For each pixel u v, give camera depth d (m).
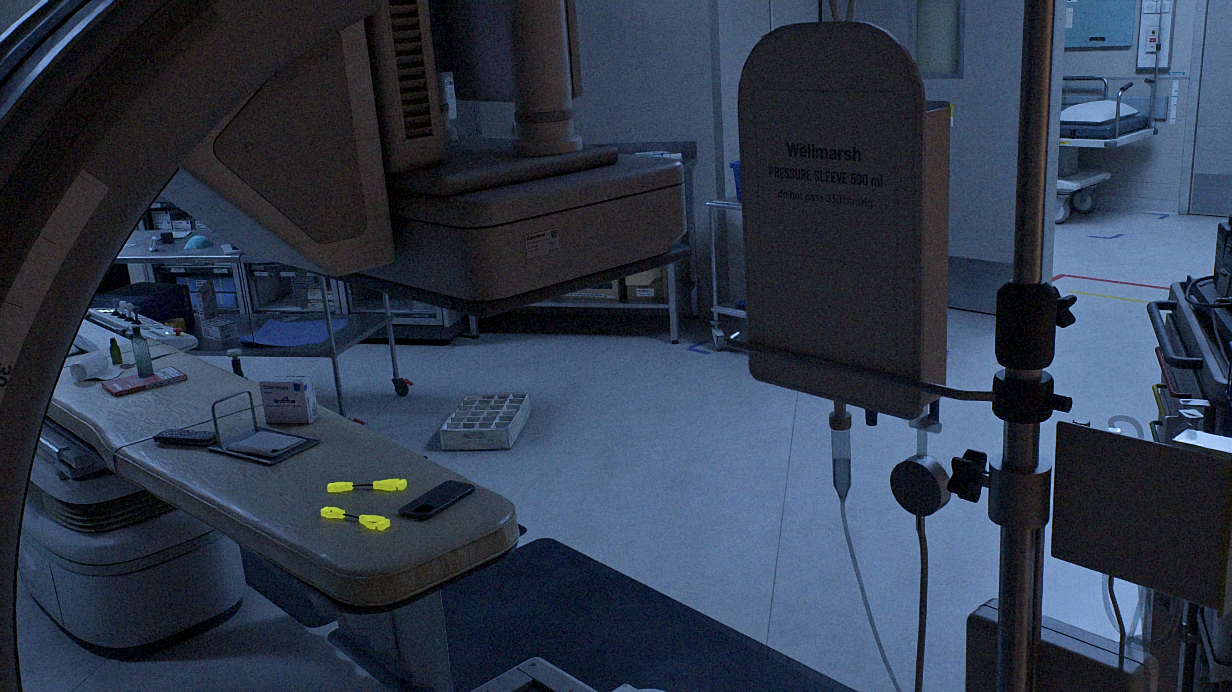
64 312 1.244
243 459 2.650
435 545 2.151
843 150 0.843
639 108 6.412
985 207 6.144
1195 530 0.759
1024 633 0.855
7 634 1.269
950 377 5.361
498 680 2.229
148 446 2.774
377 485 2.423
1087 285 6.736
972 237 6.247
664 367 5.796
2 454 1.226
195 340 4.063
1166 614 2.087
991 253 6.186
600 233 1.617
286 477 2.526
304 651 3.427
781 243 0.912
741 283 6.607
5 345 1.209
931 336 0.879
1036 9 0.726
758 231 0.927
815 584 3.596
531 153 1.654
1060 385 5.161
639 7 6.241
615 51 6.354
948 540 3.819
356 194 1.525
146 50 1.252
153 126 1.274
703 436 4.857
